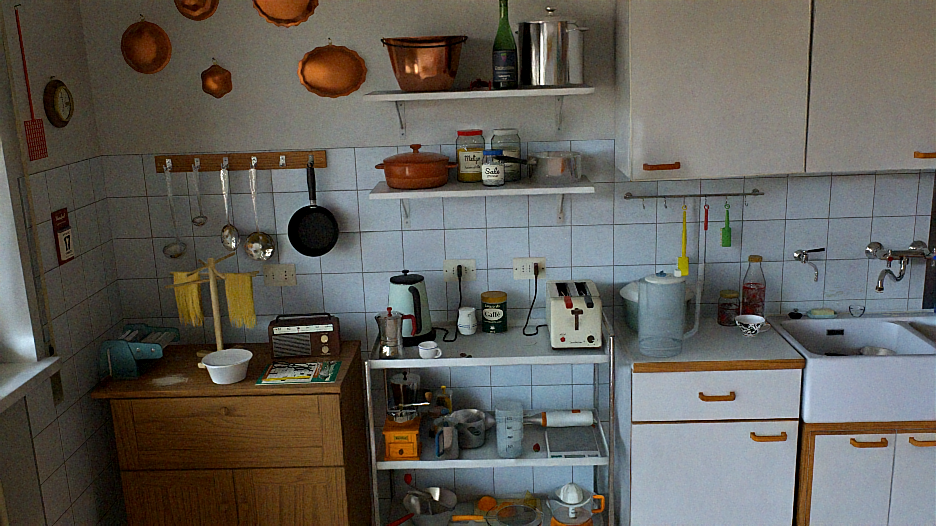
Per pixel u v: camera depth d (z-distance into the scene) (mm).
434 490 3191
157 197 3050
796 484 2834
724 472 2782
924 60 2564
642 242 3046
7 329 2552
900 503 2794
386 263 3087
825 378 2676
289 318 2992
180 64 2943
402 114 2961
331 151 2995
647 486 2801
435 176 2790
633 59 2583
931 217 2998
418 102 2955
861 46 2559
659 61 2583
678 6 2544
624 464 2935
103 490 2963
